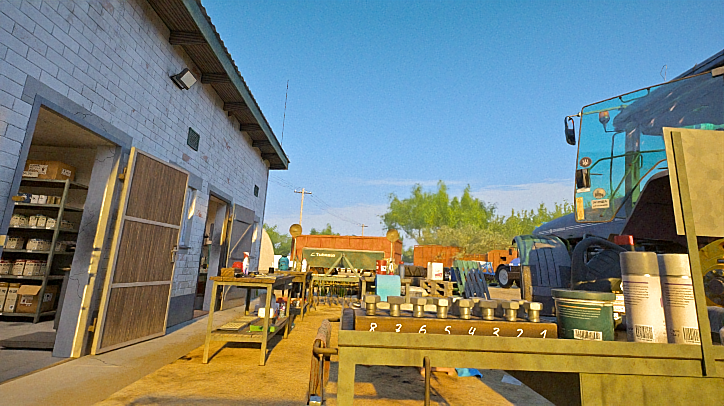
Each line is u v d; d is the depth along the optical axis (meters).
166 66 4.216
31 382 2.447
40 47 2.543
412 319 0.647
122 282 3.431
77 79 2.894
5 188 2.345
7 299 4.506
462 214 43.768
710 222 0.694
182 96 4.647
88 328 3.167
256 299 8.544
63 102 2.768
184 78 4.400
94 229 3.314
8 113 2.336
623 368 0.632
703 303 0.656
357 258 7.645
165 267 4.065
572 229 5.640
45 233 5.151
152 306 3.866
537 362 0.627
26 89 2.453
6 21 2.288
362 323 0.640
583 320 0.688
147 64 3.837
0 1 2.243
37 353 3.147
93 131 3.102
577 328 0.693
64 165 4.998
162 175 3.968
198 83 5.088
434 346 0.619
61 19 2.706
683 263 0.719
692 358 0.638
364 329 0.638
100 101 3.167
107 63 3.227
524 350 0.626
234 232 6.729
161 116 4.170
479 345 0.623
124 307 3.468
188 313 5.185
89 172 5.367
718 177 0.715
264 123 7.119
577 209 3.783
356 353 0.614
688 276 0.713
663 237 3.663
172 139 4.450
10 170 2.372
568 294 0.708
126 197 3.443
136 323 3.633
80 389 2.362
